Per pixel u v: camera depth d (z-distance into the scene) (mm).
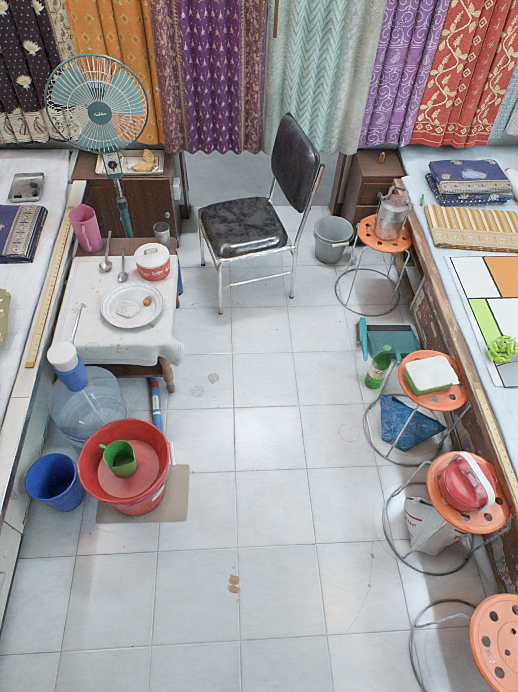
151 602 1705
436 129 2398
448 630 1683
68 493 1741
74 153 2513
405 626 1686
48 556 1784
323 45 2022
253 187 3173
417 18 2017
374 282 2687
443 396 1756
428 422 1987
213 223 2293
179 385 2244
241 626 1670
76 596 1708
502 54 2144
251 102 2198
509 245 2135
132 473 1742
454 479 1474
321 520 1895
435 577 1784
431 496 1533
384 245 2237
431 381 1718
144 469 1759
